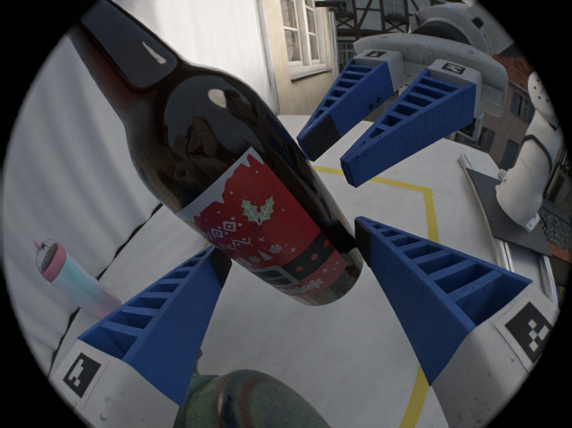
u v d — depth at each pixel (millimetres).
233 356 237
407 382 174
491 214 303
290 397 111
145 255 389
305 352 235
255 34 631
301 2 1056
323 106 101
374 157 77
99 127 281
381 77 97
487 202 331
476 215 354
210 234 72
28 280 143
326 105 102
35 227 172
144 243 418
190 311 63
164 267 362
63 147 212
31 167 139
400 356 205
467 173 463
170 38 343
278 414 81
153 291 65
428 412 127
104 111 287
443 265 52
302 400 118
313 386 198
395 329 236
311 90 1633
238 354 239
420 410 134
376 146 73
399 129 69
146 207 479
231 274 340
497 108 61
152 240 422
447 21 64
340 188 476
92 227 329
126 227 433
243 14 518
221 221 66
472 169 450
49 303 196
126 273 355
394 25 4621
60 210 232
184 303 61
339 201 443
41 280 179
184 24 350
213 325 274
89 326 248
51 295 205
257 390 93
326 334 251
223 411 62
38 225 181
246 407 72
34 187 158
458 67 61
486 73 51
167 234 431
